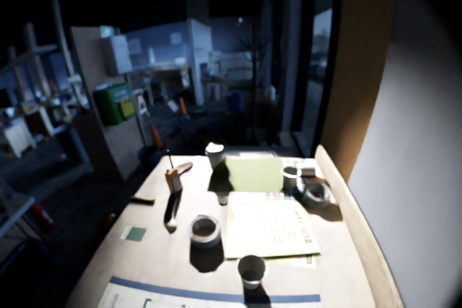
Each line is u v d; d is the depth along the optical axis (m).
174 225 0.625
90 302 0.397
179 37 8.779
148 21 8.323
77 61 1.419
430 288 0.240
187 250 0.556
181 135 3.540
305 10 1.492
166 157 1.057
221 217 0.666
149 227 0.634
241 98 3.923
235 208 0.691
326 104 1.272
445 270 0.216
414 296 0.276
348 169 0.973
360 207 0.575
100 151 2.043
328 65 1.113
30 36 4.019
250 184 0.815
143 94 7.969
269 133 3.450
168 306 0.409
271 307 0.401
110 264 0.505
